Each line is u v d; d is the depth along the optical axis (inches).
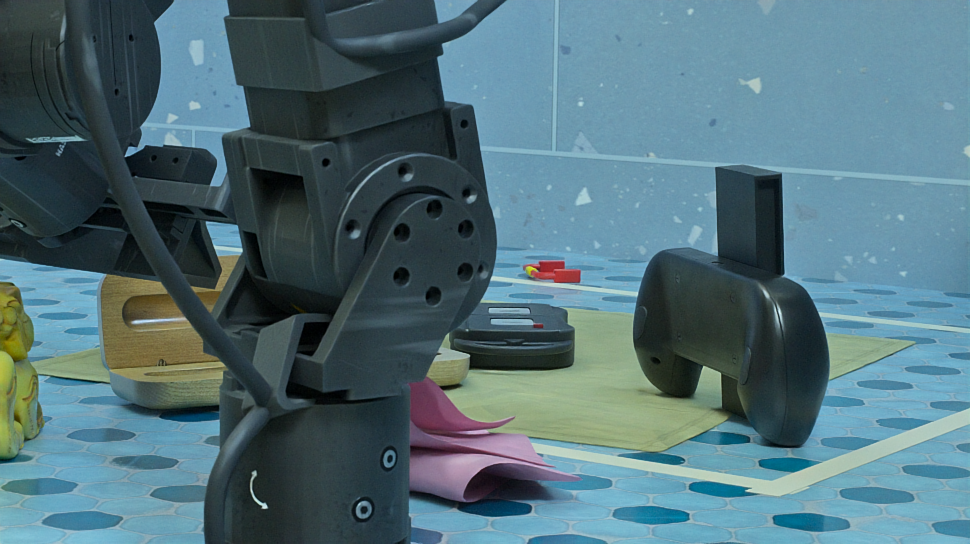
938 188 58.60
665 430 39.65
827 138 60.35
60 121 32.69
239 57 27.61
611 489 35.10
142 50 33.81
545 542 31.71
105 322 41.60
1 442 35.96
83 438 38.24
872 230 59.83
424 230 26.89
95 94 22.79
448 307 27.21
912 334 51.35
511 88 66.27
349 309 26.45
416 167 27.14
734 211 40.37
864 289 58.87
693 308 40.89
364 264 26.69
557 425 39.93
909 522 33.26
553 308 48.96
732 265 40.03
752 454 37.90
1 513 32.82
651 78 63.41
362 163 27.02
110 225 36.95
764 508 34.00
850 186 60.09
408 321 26.91
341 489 27.05
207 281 39.63
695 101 62.64
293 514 27.03
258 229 28.11
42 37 32.30
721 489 35.23
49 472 35.59
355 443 27.05
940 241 58.71
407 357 26.96
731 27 61.75
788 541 32.00
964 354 48.66
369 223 26.85
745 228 40.01
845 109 59.96
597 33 64.33
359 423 27.05
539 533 32.22
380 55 26.44
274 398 26.49
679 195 63.24
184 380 40.22
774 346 37.75
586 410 41.38
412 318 26.94
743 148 61.89
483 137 67.03
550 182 65.77
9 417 36.03
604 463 36.96
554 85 65.36
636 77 63.70
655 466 36.80
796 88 60.76
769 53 61.14
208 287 39.74
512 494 34.64
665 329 42.05
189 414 40.51
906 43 58.74
